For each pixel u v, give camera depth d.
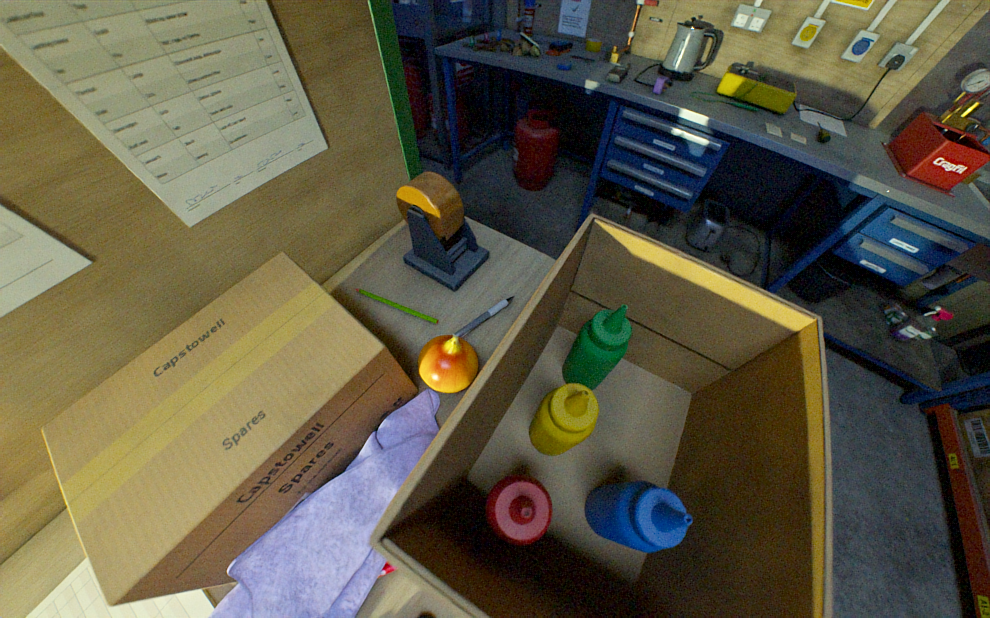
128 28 0.193
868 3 0.929
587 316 0.415
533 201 2.098
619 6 1.398
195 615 0.250
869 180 0.859
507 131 2.353
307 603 0.256
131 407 0.236
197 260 0.322
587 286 0.365
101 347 0.273
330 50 0.330
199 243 0.316
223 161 0.298
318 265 0.487
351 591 0.271
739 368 0.321
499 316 0.483
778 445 0.210
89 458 0.210
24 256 0.201
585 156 2.161
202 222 0.309
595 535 0.314
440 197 0.415
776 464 0.203
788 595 0.144
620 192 1.865
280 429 0.238
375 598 0.276
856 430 1.233
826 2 0.984
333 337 0.289
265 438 0.232
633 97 1.133
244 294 0.312
